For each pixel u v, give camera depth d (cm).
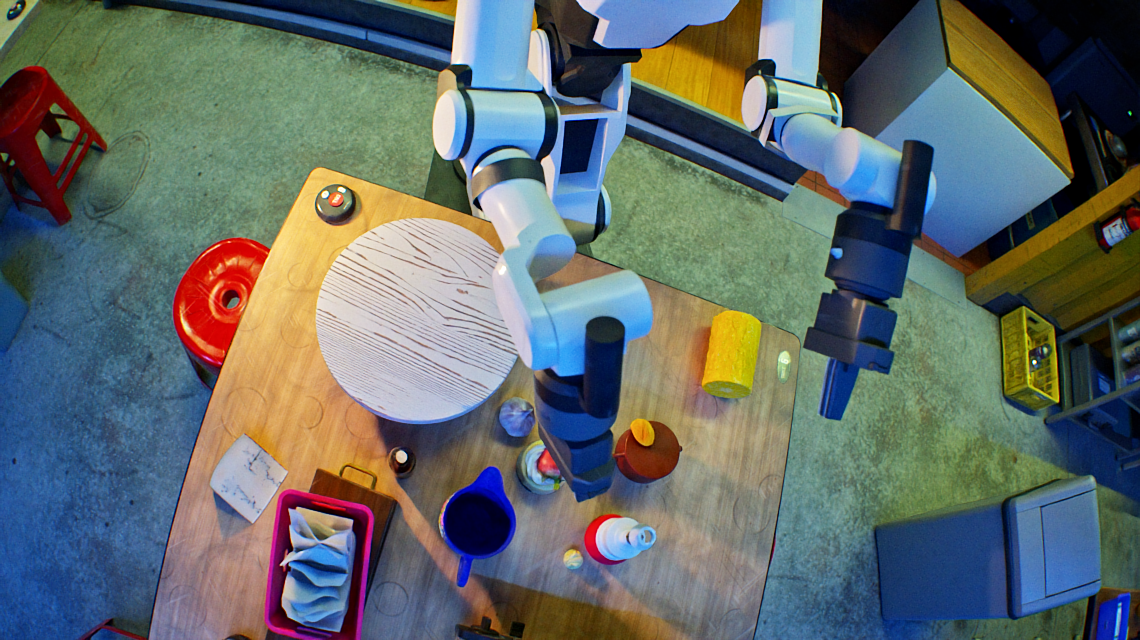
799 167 211.2
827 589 180.3
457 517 87.3
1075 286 210.5
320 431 85.9
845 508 191.5
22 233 140.5
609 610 88.8
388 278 87.5
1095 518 116.6
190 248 160.1
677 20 78.2
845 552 186.3
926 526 166.8
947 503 204.7
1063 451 237.3
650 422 93.4
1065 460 236.0
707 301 111.1
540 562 88.7
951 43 177.0
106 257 150.0
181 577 71.9
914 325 227.0
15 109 108.9
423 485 87.8
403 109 195.1
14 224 139.9
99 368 140.0
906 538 175.0
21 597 106.9
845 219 58.9
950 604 150.8
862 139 55.5
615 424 99.0
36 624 106.3
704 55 205.7
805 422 197.6
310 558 65.7
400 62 201.3
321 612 62.9
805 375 203.5
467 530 87.1
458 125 62.0
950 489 207.2
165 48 177.5
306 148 181.1
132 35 175.0
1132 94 301.9
